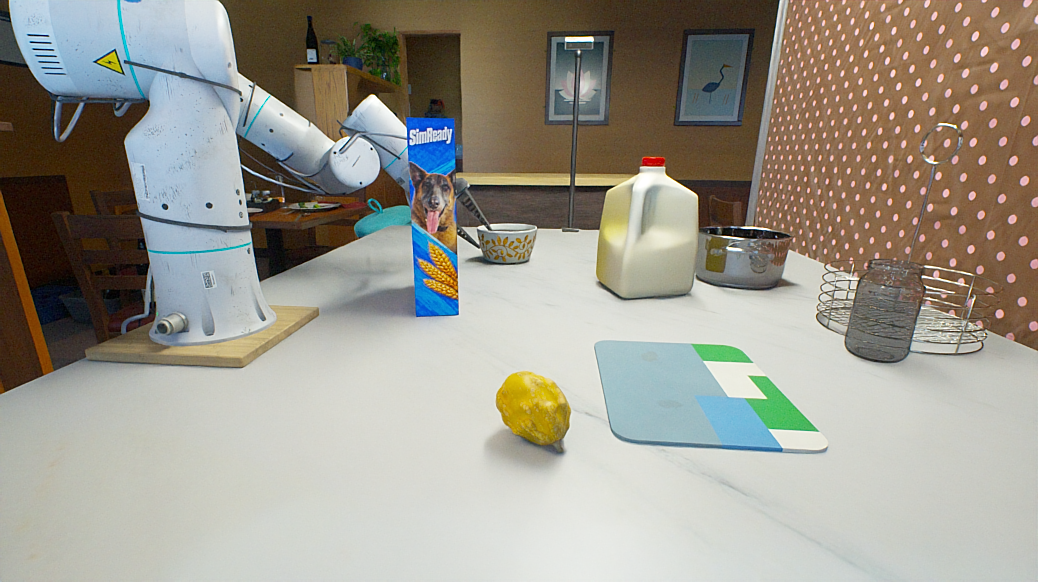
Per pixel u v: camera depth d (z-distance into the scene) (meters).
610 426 0.485
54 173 3.526
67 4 0.520
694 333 0.747
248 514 0.365
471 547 0.337
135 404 0.521
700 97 3.686
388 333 0.734
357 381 0.579
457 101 6.252
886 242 1.015
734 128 3.732
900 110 0.987
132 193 2.501
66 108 3.591
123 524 0.354
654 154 3.851
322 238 3.522
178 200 0.602
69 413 0.502
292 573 0.315
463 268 1.153
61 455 0.433
